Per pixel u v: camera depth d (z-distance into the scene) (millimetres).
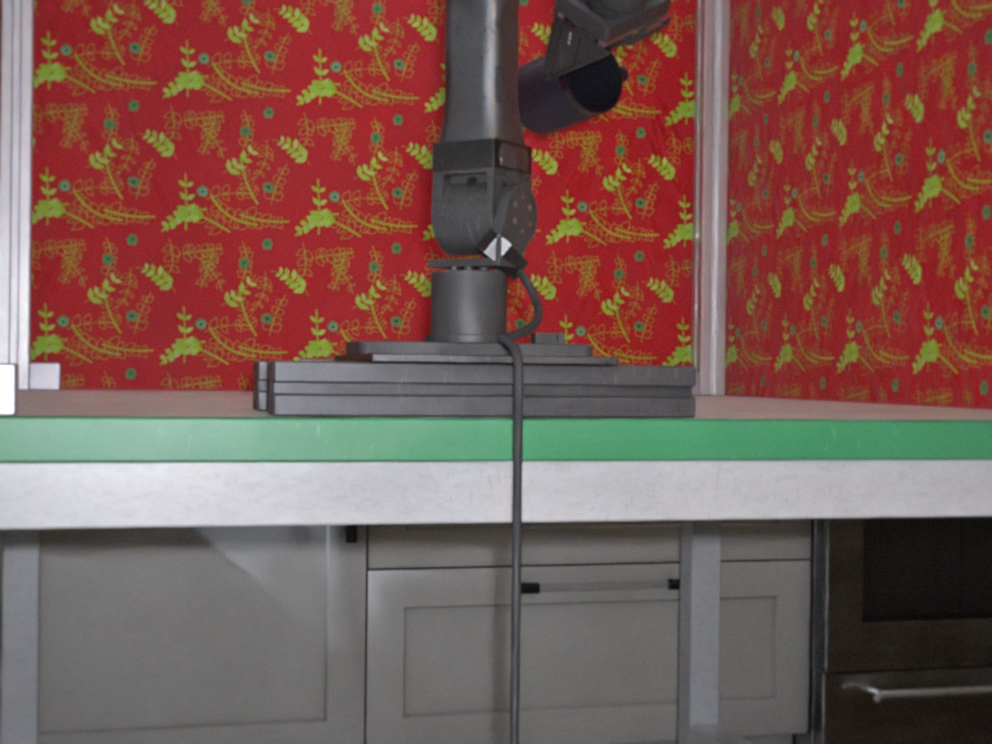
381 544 2485
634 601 2607
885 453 1195
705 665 2237
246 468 1081
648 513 1157
